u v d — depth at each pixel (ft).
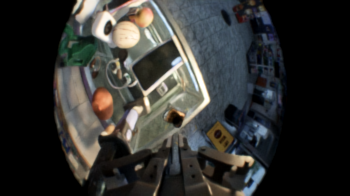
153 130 4.340
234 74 5.142
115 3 0.426
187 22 3.676
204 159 0.176
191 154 0.188
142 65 0.649
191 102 4.541
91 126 2.309
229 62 4.796
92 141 1.927
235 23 4.423
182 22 3.627
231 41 4.569
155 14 3.249
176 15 3.480
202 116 4.928
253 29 5.325
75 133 0.933
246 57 5.426
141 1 0.603
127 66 1.872
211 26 3.997
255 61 4.494
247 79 6.019
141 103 0.772
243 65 5.417
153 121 4.243
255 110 6.089
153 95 2.358
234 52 4.810
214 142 3.999
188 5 3.451
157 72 0.711
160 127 4.397
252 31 5.666
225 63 4.703
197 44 4.027
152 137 4.410
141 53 2.073
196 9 3.590
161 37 3.580
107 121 0.835
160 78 0.727
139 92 2.252
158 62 0.711
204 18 3.805
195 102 4.604
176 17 3.506
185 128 4.784
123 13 0.582
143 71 0.656
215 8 3.780
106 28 0.384
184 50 0.915
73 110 1.223
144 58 0.653
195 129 4.994
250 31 5.415
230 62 4.825
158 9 0.751
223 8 3.890
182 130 4.762
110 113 0.736
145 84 0.669
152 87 0.724
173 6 3.322
